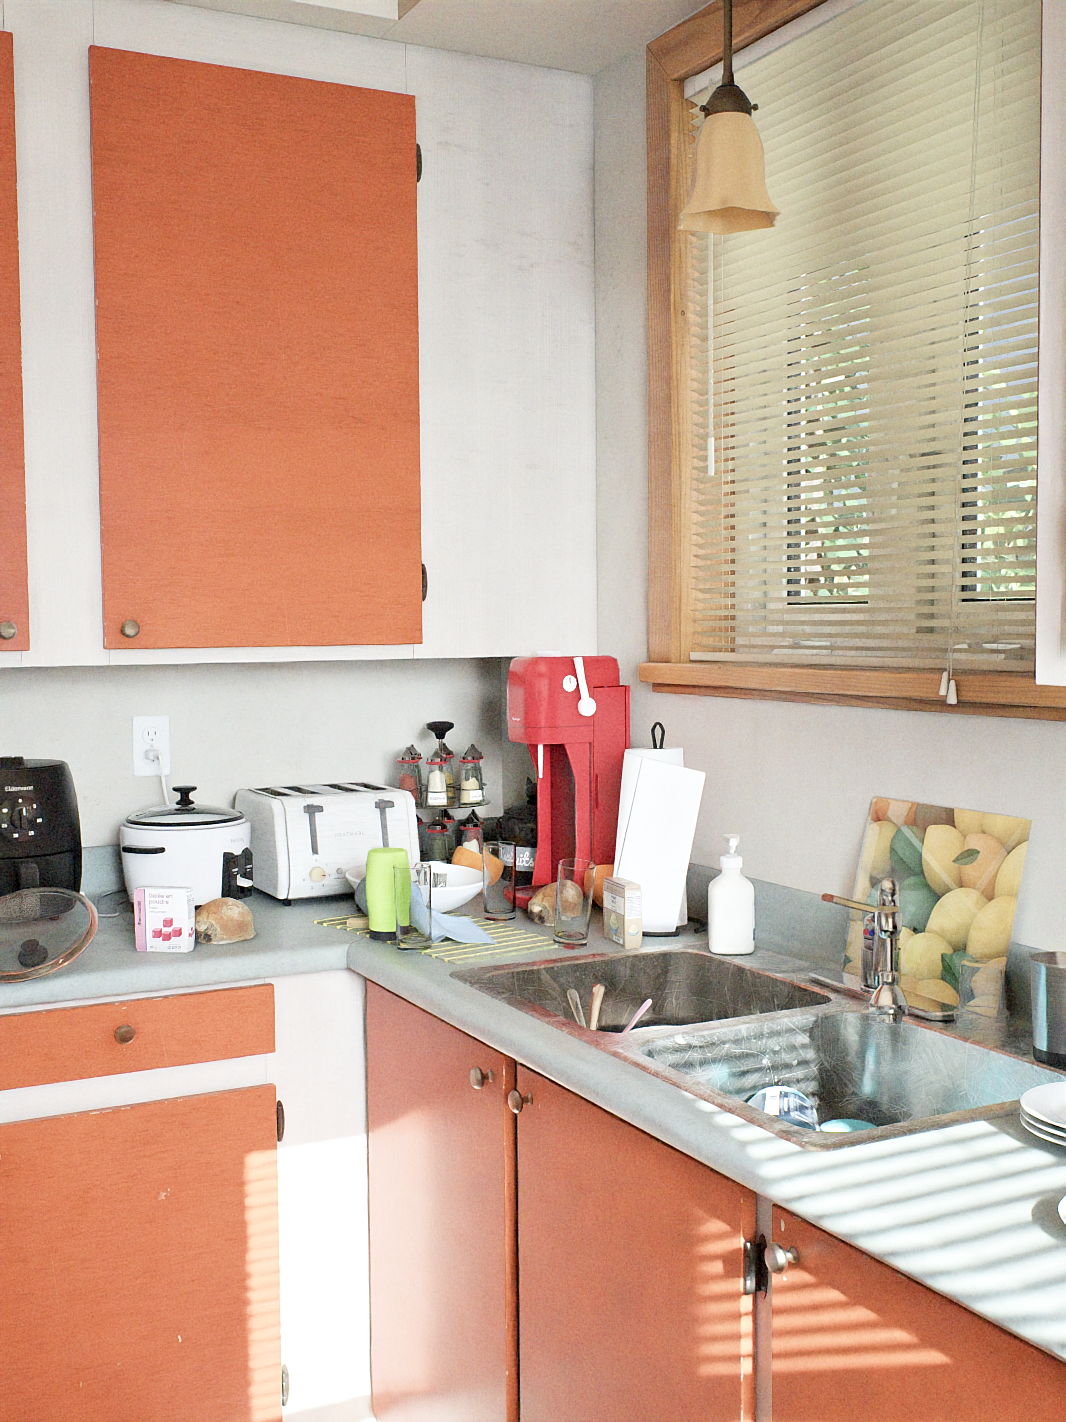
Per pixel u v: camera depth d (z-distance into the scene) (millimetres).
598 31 2585
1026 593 1944
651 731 2469
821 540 2313
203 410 2478
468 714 3184
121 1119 2257
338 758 3060
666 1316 1646
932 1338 1275
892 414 2157
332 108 2551
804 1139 1458
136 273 2420
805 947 2292
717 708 2511
